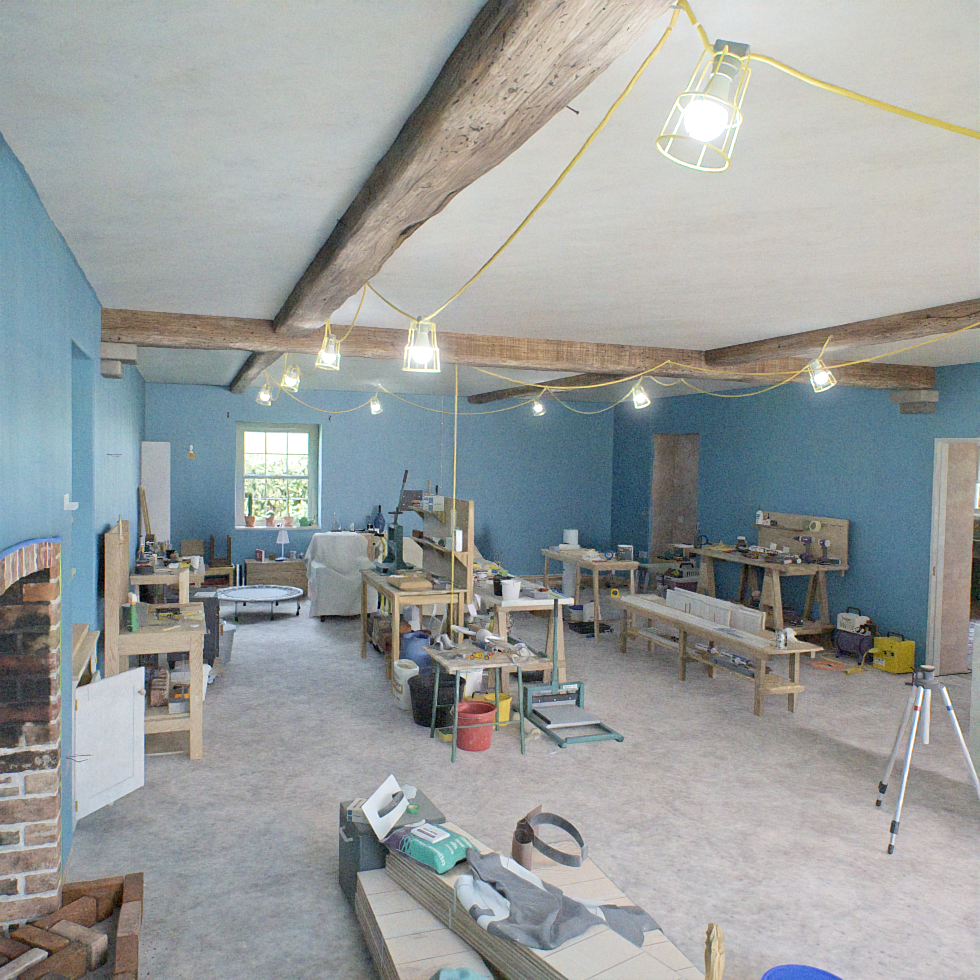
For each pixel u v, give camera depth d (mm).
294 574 10644
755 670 6065
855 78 1823
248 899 3444
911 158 2295
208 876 3624
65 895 3291
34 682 3095
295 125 2143
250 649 7793
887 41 1661
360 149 2303
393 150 2243
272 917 3314
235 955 3059
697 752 5269
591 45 1486
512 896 2811
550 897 2790
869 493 7899
